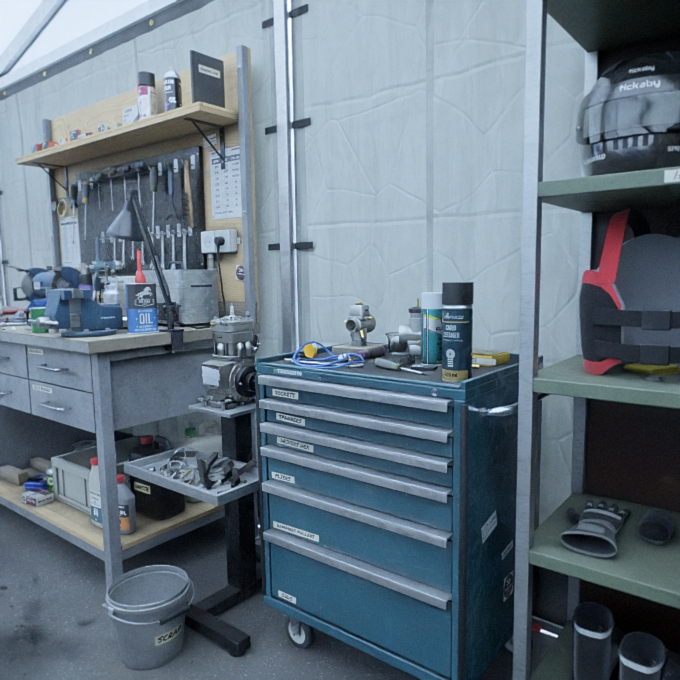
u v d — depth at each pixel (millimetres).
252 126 2171
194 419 2683
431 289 1843
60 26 3050
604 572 1131
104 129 2563
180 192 2423
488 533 1319
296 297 2184
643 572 1126
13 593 1972
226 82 2212
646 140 1062
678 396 1020
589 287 1194
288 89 2084
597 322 1168
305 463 1459
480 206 1724
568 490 1630
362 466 1389
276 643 1684
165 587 1741
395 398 1268
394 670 1562
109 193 2756
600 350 1172
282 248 2160
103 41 2797
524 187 1148
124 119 2553
